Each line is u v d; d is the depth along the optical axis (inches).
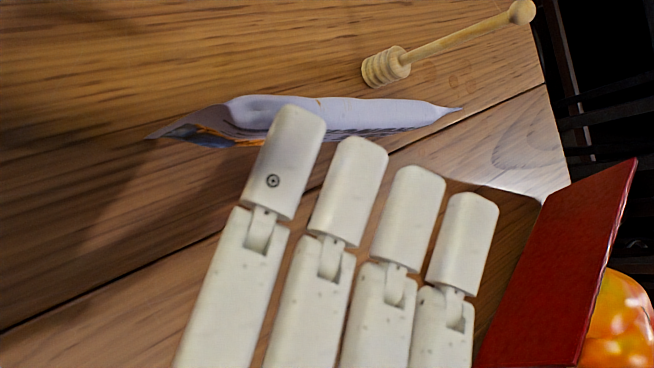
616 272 15.24
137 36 8.40
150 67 8.49
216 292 4.20
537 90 18.32
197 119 7.28
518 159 16.78
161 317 8.14
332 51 11.45
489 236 5.56
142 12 8.51
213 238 8.94
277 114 5.00
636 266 60.15
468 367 5.04
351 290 11.02
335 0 11.71
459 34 10.06
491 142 15.73
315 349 4.39
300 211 10.31
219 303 4.17
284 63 10.46
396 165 12.52
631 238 77.88
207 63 9.24
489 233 5.56
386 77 11.70
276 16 10.46
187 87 8.91
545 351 11.35
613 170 14.95
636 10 81.47
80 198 7.53
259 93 9.95
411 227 5.21
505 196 15.94
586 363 14.60
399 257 5.12
